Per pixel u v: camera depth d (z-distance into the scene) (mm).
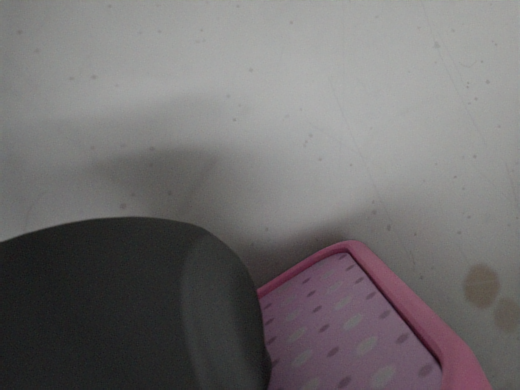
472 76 104
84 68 83
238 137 89
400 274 96
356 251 78
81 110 83
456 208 101
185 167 86
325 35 95
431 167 100
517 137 106
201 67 88
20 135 80
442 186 100
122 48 85
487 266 102
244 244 88
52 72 82
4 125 80
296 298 76
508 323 102
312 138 93
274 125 91
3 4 81
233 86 90
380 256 95
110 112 84
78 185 82
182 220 86
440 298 98
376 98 98
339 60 96
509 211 104
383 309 58
